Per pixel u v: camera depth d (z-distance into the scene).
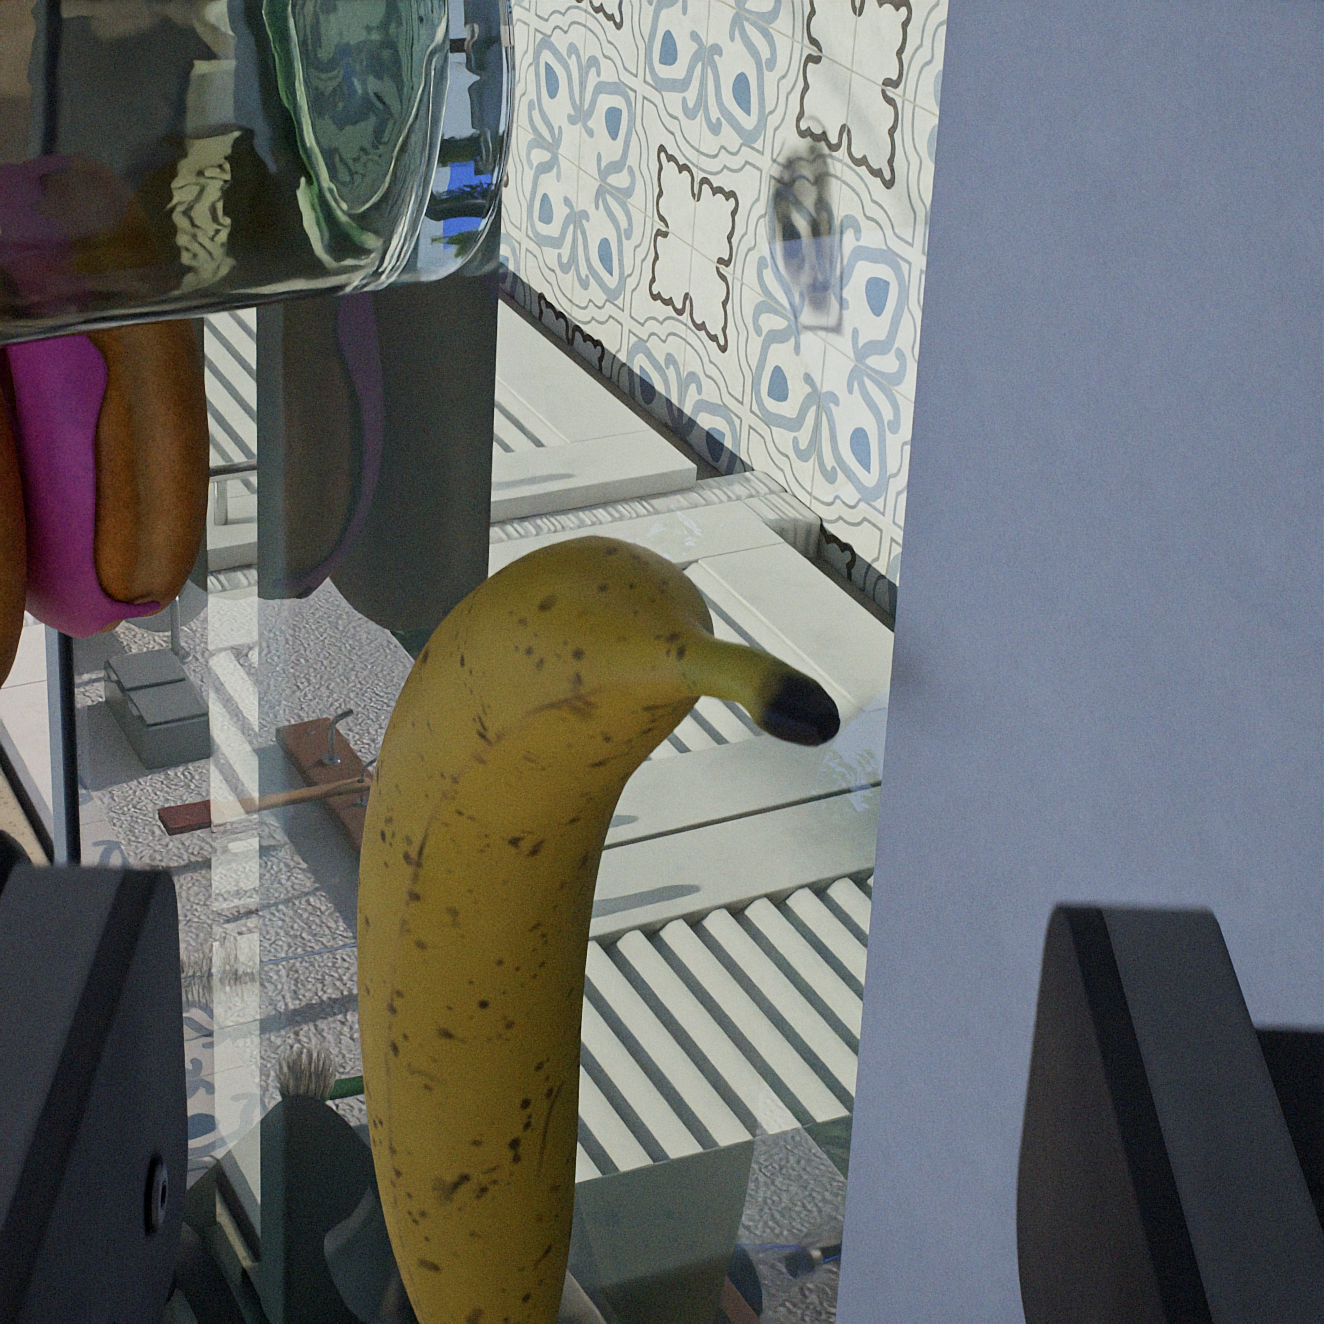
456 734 0.337
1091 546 0.258
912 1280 0.313
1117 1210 0.101
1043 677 0.269
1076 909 0.115
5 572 0.509
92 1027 0.106
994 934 0.285
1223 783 0.245
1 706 1.551
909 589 0.291
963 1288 0.302
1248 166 0.229
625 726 0.319
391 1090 0.382
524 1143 0.384
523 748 0.328
